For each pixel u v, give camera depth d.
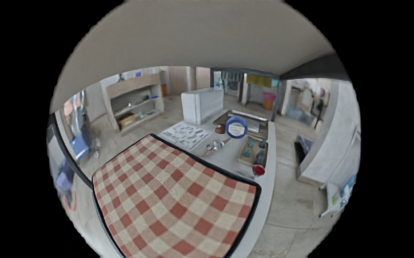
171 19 0.054
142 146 0.425
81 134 0.503
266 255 0.150
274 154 0.411
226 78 0.853
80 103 1.334
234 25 0.074
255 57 0.244
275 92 1.939
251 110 1.909
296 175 0.572
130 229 0.125
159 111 1.647
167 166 0.332
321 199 0.258
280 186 0.540
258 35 0.087
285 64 0.197
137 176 0.283
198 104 0.586
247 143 0.489
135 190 0.237
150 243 0.110
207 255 0.101
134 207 0.188
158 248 0.103
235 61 0.391
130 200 0.203
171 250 0.106
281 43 0.080
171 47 0.176
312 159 0.403
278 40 0.074
